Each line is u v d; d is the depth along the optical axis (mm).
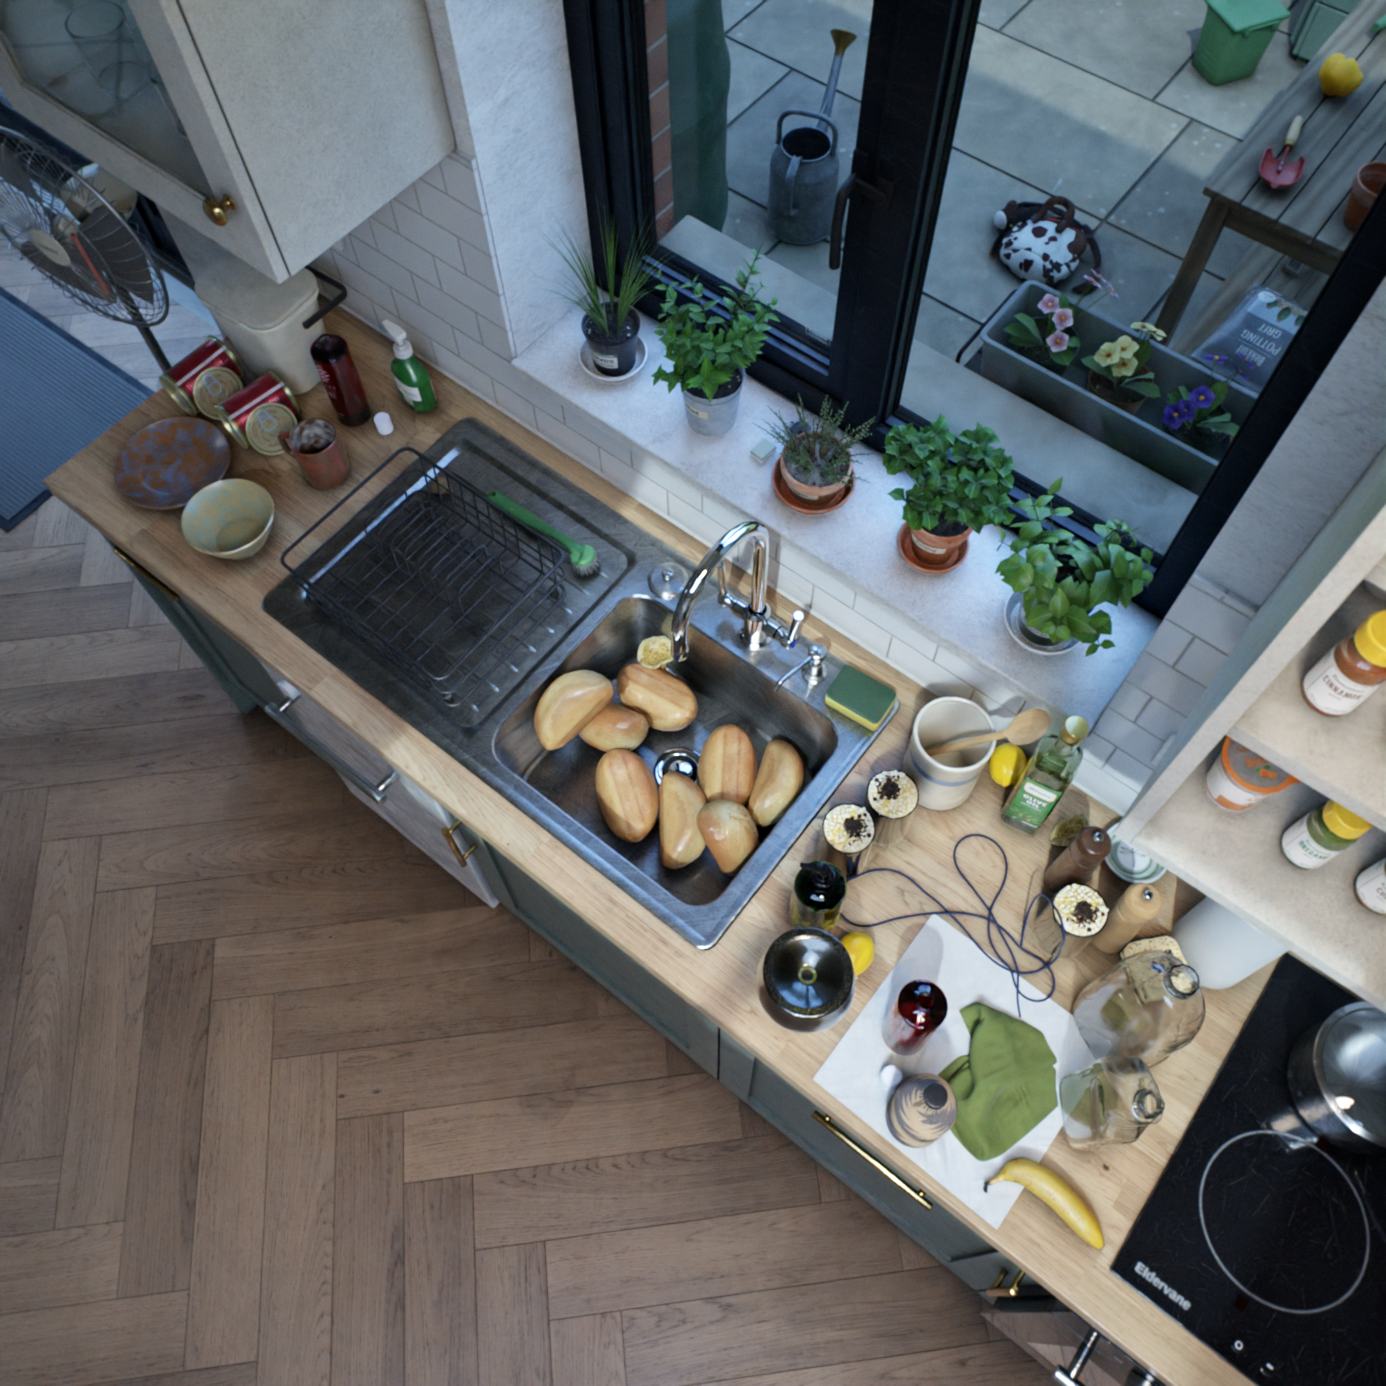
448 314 1973
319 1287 2277
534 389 1969
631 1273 2285
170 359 3377
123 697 2873
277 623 1902
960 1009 1610
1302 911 1096
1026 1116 1543
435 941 2589
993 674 1673
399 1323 2248
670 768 1963
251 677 2490
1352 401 1025
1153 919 1668
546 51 1604
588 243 1928
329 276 2167
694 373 1697
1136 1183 1509
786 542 1778
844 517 1784
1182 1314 1435
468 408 2107
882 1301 2260
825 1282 2276
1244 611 1280
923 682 1840
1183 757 987
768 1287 2272
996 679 1678
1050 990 1623
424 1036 2495
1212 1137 1528
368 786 1997
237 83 1292
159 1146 2397
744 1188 2354
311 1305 2263
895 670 1856
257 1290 2275
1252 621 1224
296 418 2098
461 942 2588
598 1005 2523
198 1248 2310
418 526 1962
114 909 2627
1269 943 1434
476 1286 2276
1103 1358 1568
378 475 2039
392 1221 2330
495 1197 2349
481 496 1864
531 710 1868
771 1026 1603
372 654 1879
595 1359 2218
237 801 2745
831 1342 2229
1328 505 1120
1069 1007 1612
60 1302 2268
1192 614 1336
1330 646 965
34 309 3470
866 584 1728
